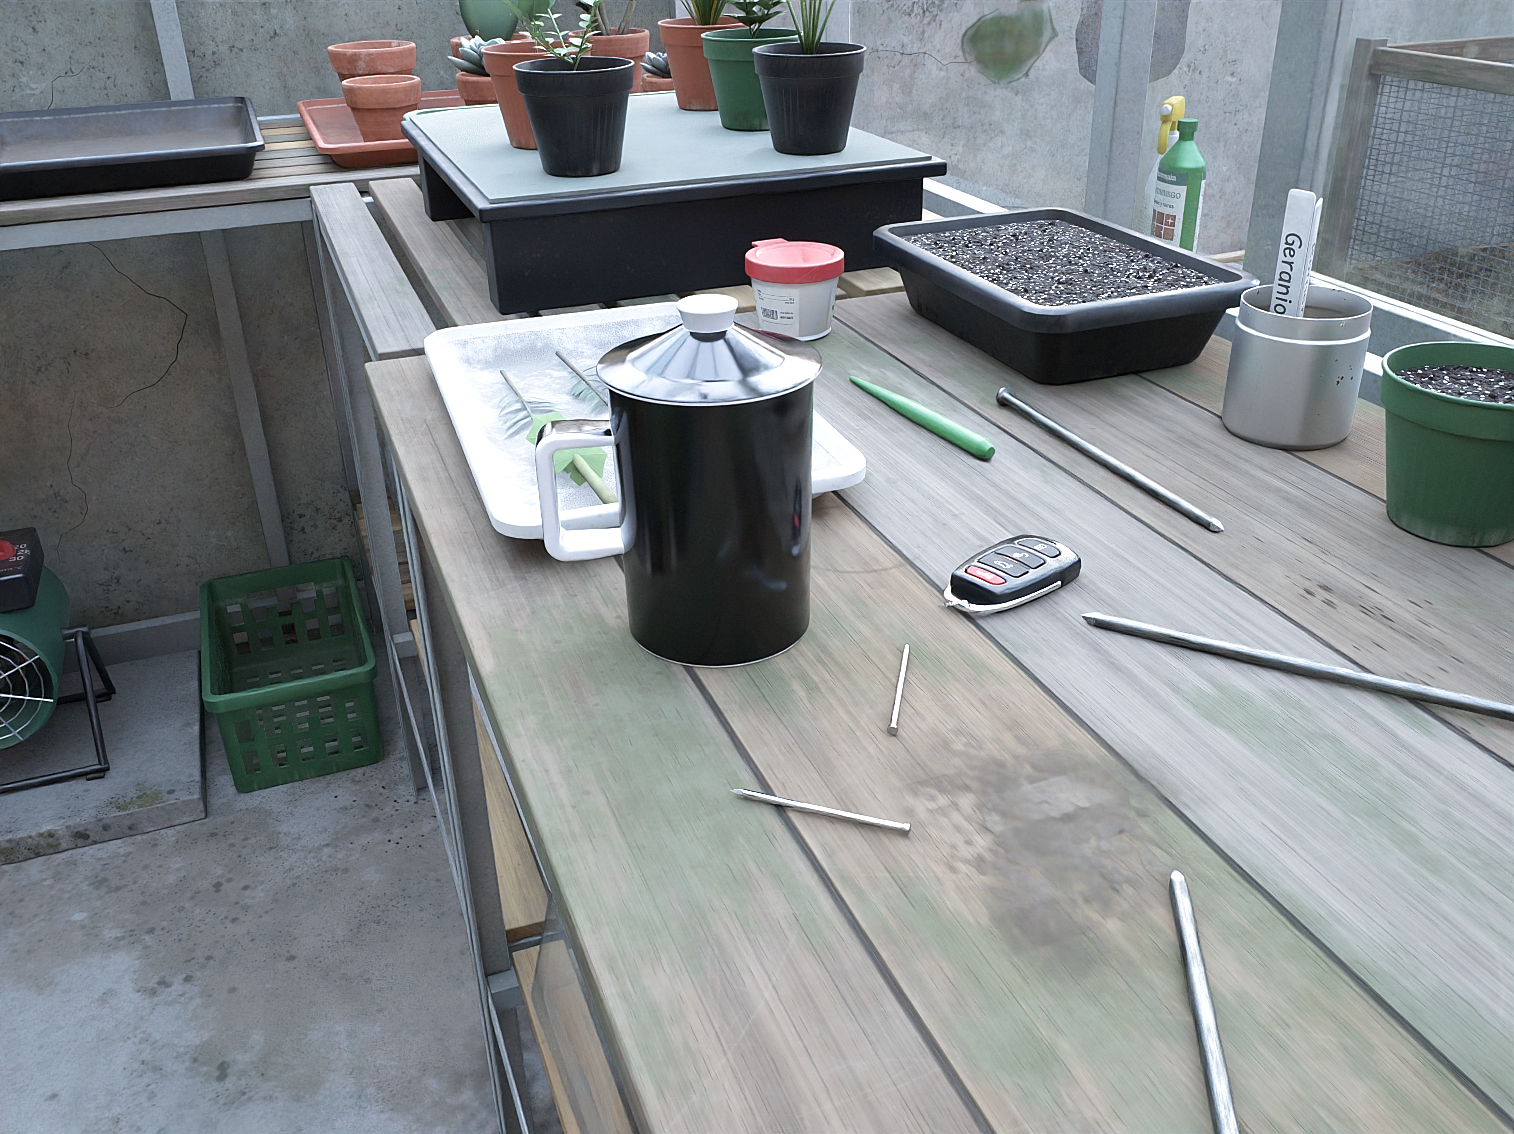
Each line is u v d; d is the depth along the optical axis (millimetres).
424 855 1667
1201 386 824
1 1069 1378
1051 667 538
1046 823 449
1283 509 665
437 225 1248
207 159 1424
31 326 1868
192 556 2090
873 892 422
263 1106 1330
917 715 510
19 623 1663
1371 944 397
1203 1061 352
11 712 1756
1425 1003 377
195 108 1735
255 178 1470
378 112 1512
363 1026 1420
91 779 1752
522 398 809
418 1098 1335
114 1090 1351
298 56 1849
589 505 681
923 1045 367
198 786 1738
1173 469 712
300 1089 1347
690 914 415
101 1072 1372
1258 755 483
